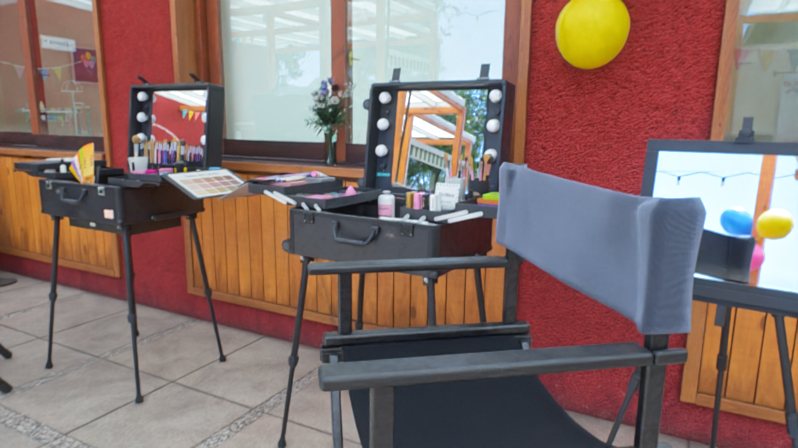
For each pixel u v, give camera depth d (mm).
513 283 1222
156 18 3108
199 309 3328
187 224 3226
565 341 2285
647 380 736
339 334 1167
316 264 1133
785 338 1305
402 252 1646
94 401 2353
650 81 1983
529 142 2224
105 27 3323
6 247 4239
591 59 1844
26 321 3271
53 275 2574
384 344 1184
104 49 3360
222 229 3107
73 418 2218
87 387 2476
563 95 2133
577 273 892
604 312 2190
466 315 2467
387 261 1164
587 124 2108
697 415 2088
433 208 1620
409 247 1630
